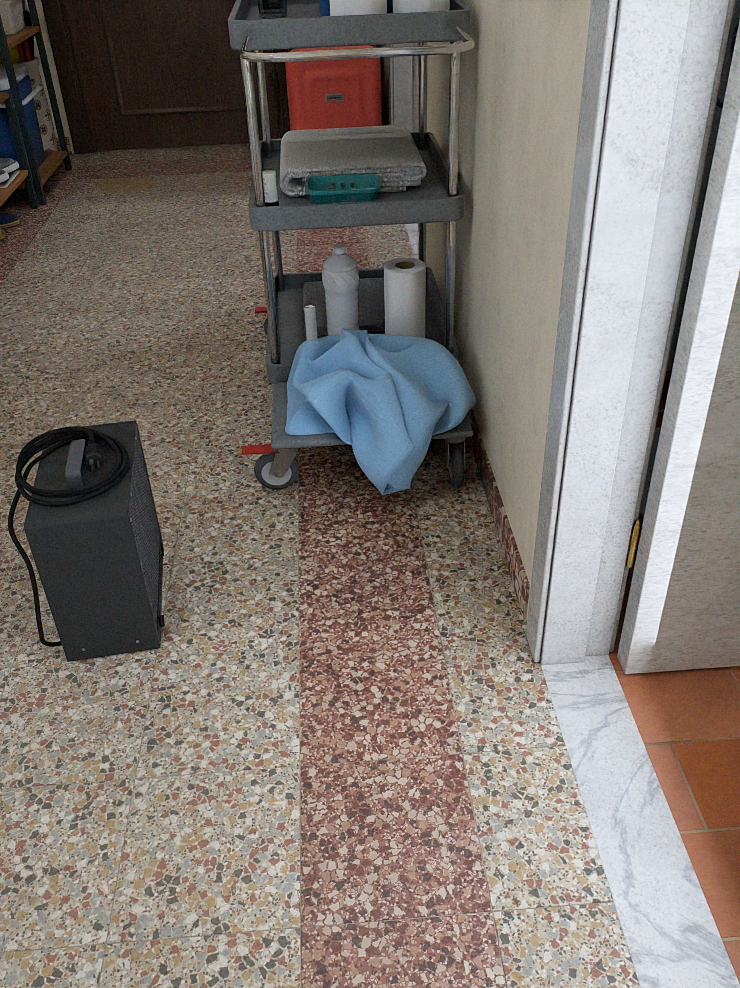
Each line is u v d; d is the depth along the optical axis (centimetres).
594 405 118.6
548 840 121.6
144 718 141.5
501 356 164.3
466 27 162.1
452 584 165.3
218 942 111.5
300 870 119.3
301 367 183.3
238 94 420.2
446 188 196.9
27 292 288.4
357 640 154.1
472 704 141.6
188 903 115.8
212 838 123.5
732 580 133.8
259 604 162.5
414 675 147.1
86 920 114.4
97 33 401.1
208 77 414.9
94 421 218.9
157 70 411.7
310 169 192.2
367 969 108.2
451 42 164.5
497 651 150.9
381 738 136.7
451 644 152.6
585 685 144.1
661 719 137.9
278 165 217.1
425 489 190.6
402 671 147.9
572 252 109.9
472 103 176.9
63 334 261.0
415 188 198.2
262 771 132.4
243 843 122.7
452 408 179.9
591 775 130.0
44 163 383.9
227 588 166.4
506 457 165.9
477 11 165.7
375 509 185.3
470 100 178.9
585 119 101.2
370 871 118.7
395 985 106.5
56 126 395.1
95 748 136.9
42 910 115.7
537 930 111.4
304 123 357.3
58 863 121.1
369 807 126.7
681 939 109.9
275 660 150.9
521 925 112.0
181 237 327.0
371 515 183.6
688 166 101.9
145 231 334.0
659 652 142.1
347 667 149.0
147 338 256.9
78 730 139.9
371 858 120.2
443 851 120.7
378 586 165.5
